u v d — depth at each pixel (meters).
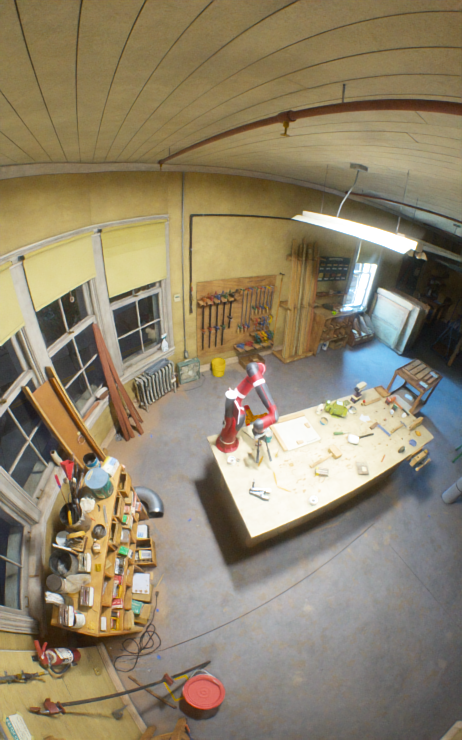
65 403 2.055
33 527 1.609
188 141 1.284
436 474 2.955
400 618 1.555
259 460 2.193
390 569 2.017
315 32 0.178
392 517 2.517
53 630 1.134
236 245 3.409
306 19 0.142
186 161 2.146
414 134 0.539
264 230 3.451
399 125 0.519
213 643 1.525
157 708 0.935
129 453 3.106
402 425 2.548
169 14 0.138
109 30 0.150
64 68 0.237
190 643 1.507
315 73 0.349
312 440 2.367
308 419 2.603
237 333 4.347
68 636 1.256
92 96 0.444
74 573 1.061
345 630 1.570
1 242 1.160
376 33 0.127
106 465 1.665
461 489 2.347
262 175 2.854
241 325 4.172
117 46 0.215
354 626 1.588
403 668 1.095
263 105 0.641
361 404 2.798
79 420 2.193
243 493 1.937
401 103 0.289
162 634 1.546
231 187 2.829
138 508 2.097
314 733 0.714
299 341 4.931
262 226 3.395
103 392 2.883
